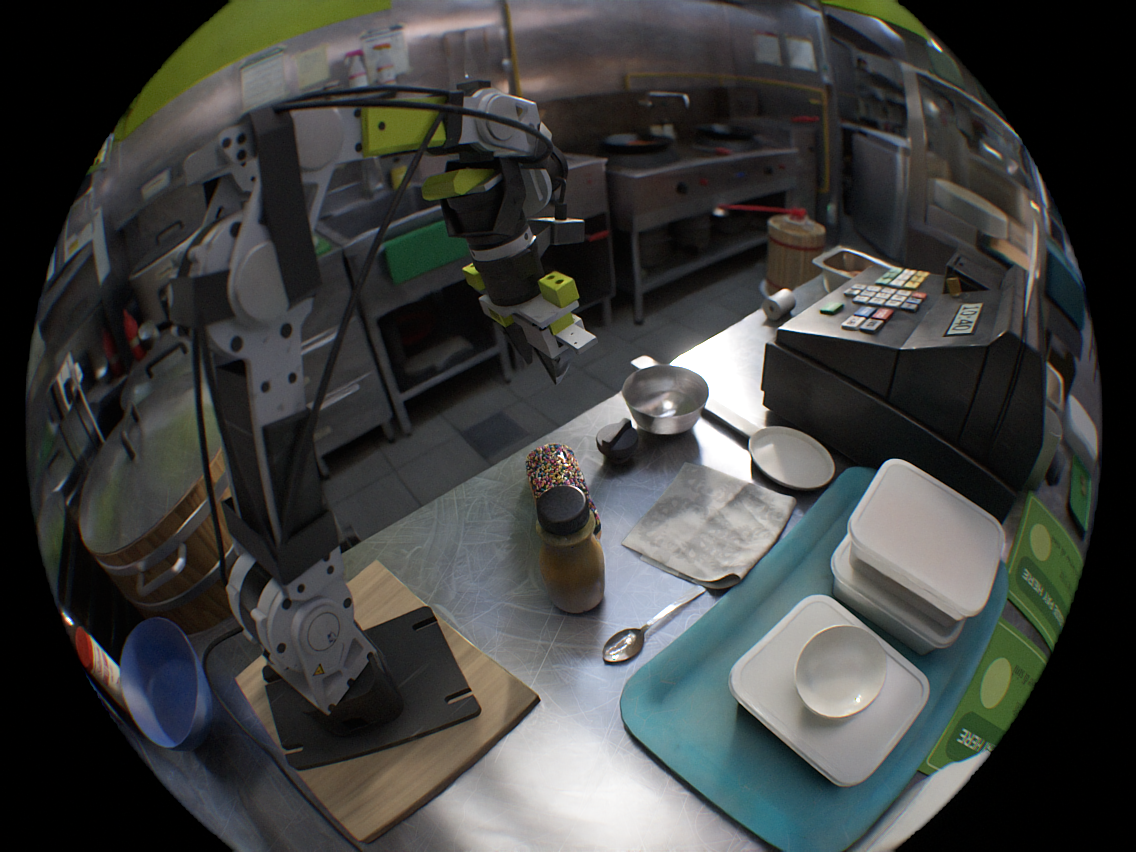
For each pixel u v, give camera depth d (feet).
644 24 7.838
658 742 1.151
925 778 0.732
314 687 0.994
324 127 0.722
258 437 0.826
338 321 5.426
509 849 0.970
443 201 1.445
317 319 5.242
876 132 9.300
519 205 1.383
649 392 2.301
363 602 1.615
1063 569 1.070
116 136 2.595
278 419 0.861
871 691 0.963
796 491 1.857
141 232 4.539
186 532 1.645
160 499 1.564
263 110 0.596
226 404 0.876
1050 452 1.353
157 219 4.671
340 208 6.666
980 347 1.195
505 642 1.535
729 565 1.601
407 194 6.916
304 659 0.961
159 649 1.298
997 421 1.222
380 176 6.006
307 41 4.700
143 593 1.365
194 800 0.813
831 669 1.075
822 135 9.130
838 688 1.025
